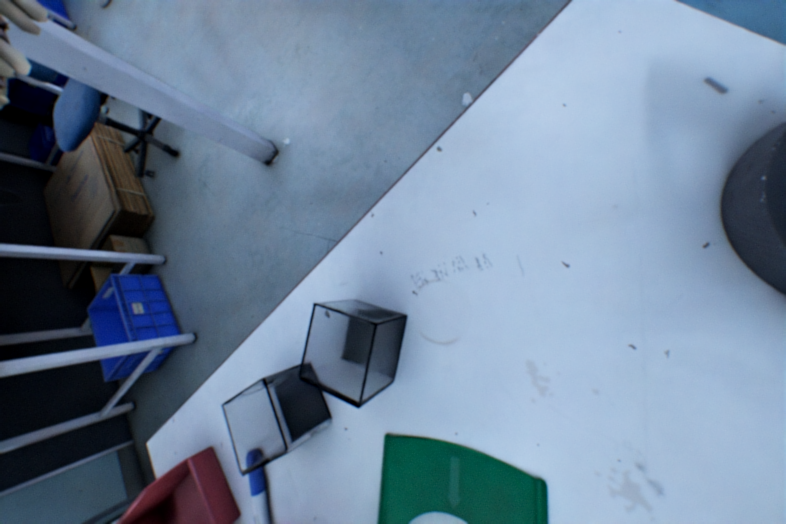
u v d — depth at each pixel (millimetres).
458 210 322
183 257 1813
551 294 275
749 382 214
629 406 242
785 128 190
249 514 401
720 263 228
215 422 449
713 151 237
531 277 284
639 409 239
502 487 270
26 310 1892
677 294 236
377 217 366
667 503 225
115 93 988
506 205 301
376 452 332
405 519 299
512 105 310
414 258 338
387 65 1310
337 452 353
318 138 1440
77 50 865
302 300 402
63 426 1570
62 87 2477
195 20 2067
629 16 273
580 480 250
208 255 1709
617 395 246
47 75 1399
